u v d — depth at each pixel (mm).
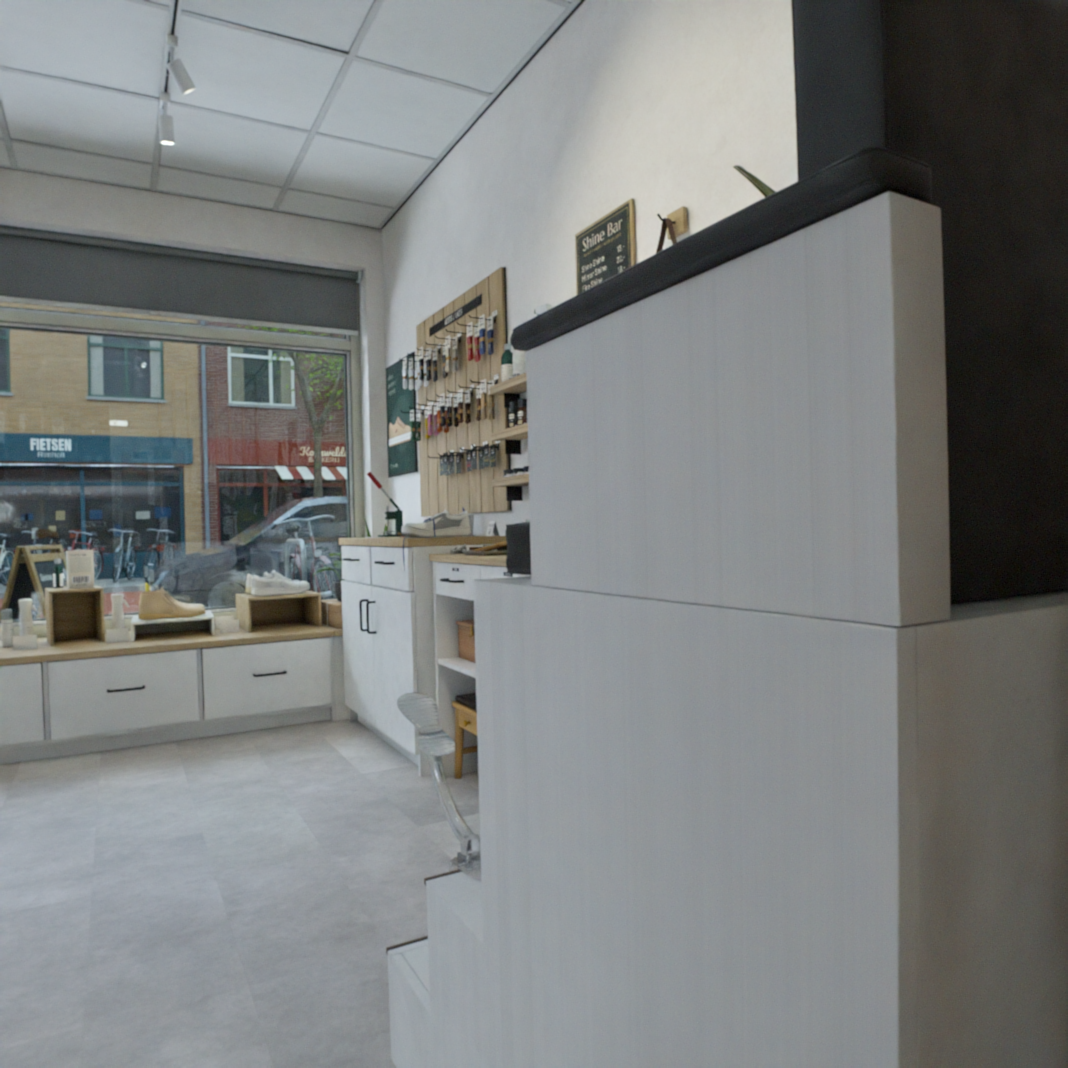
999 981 478
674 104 2097
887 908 433
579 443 716
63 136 3206
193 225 3862
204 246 3913
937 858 444
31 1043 1345
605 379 676
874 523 440
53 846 2233
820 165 527
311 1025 1397
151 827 2376
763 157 1819
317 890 1938
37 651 3180
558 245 2661
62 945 1681
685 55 2050
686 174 2064
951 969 452
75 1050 1327
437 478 3655
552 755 769
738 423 534
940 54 506
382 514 4355
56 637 3505
